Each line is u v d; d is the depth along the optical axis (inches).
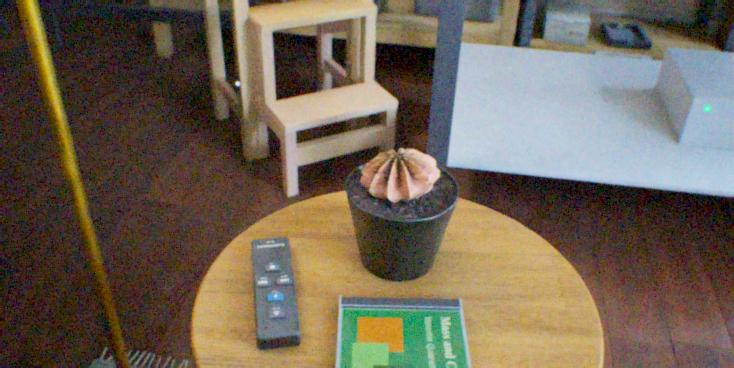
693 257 63.19
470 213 32.59
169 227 64.39
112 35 102.65
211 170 72.79
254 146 73.95
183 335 53.17
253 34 67.02
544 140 61.66
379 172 26.58
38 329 53.15
